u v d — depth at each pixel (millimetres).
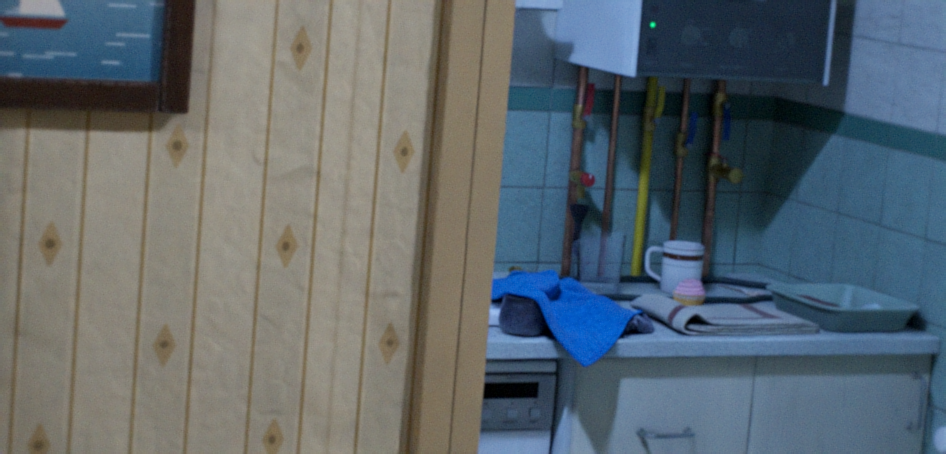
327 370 1884
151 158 1799
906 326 4842
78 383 1803
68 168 1774
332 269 1872
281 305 1860
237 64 1814
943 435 4433
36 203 1768
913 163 4844
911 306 4787
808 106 5178
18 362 1782
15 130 1753
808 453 4691
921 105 4823
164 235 1812
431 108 1885
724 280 5158
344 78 1851
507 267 5091
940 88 4768
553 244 5127
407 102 1876
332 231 1867
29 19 1735
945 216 4749
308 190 1854
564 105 5085
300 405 1879
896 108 4897
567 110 5090
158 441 1836
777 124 5284
